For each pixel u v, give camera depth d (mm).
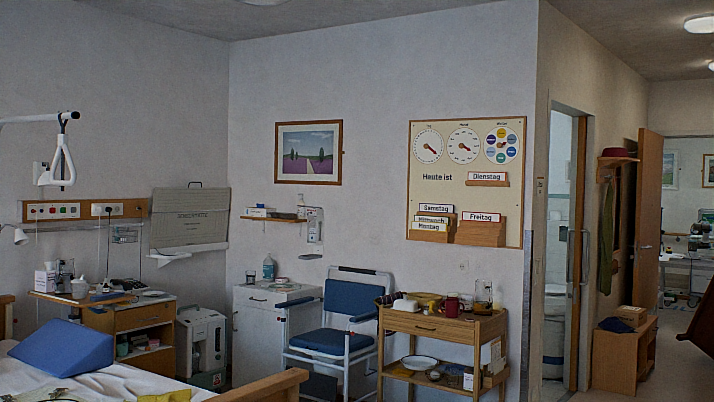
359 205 4193
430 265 3888
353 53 4205
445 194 3804
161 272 4431
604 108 4818
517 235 3545
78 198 3888
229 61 4891
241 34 4607
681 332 6595
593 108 4528
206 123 4723
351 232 4234
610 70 4933
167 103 4419
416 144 3915
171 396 2368
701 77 5982
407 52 3963
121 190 4138
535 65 3488
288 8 3863
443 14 3813
